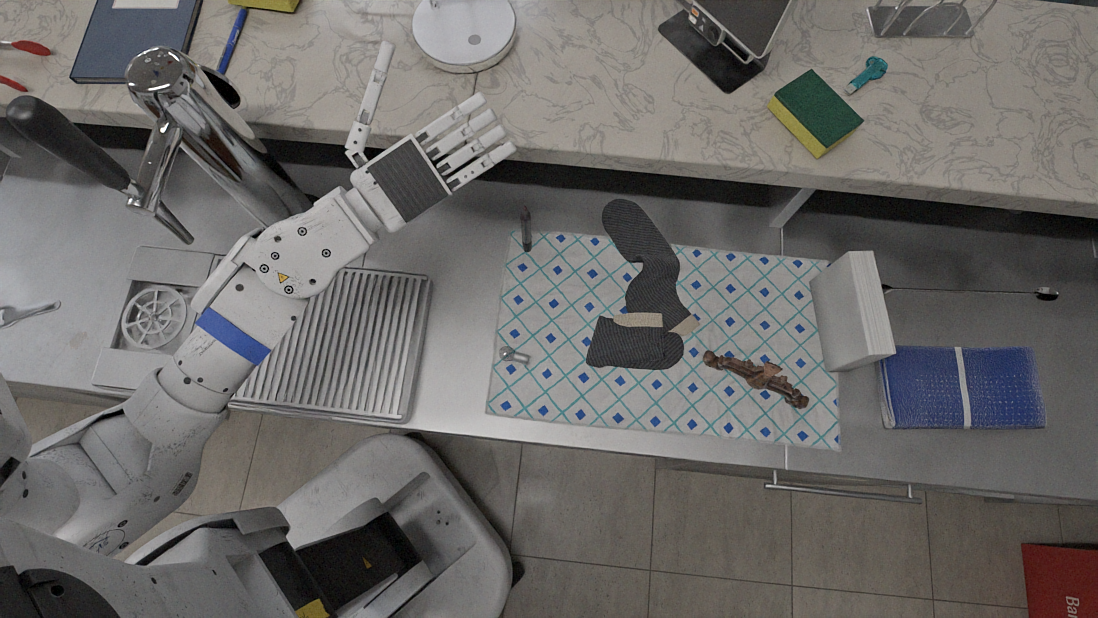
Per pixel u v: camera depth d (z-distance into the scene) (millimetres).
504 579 1259
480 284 909
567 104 774
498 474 1685
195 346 600
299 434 1721
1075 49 802
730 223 939
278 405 848
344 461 1332
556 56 798
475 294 904
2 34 817
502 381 861
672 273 900
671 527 1638
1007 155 749
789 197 860
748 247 926
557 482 1677
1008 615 1561
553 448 1707
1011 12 821
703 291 903
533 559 1615
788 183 770
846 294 795
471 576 1257
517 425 842
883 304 764
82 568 369
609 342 854
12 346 881
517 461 1696
